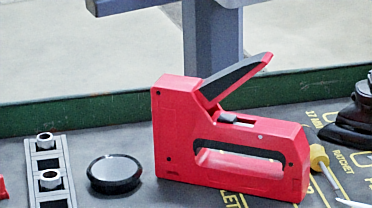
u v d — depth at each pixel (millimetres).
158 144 1195
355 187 1192
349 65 1377
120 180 1181
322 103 1386
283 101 1386
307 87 1383
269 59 1101
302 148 1140
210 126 1154
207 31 1591
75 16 3846
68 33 3701
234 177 1177
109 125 1349
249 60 1113
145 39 3631
